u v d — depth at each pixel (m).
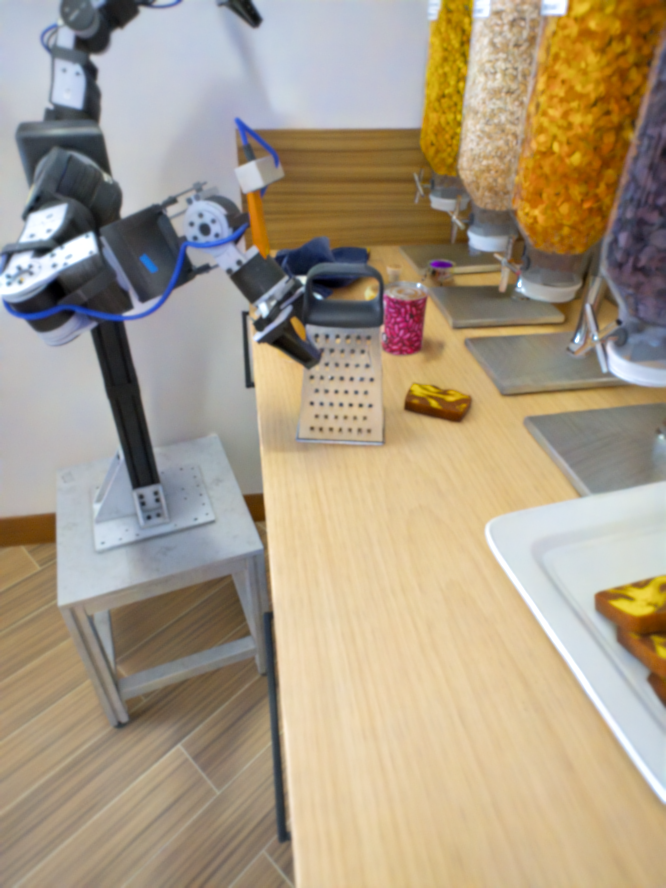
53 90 0.958
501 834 0.388
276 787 0.725
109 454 1.691
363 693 0.469
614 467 0.690
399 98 1.265
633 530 0.614
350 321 0.668
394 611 0.536
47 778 1.266
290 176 1.304
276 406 0.822
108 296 0.635
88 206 0.746
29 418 1.579
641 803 0.405
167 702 1.413
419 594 0.552
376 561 0.586
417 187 1.223
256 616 1.320
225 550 1.193
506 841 0.385
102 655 1.197
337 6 1.150
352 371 0.702
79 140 0.825
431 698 0.466
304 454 0.730
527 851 0.380
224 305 1.479
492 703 0.464
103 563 1.159
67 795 1.239
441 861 0.375
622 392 0.869
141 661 1.503
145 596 1.151
